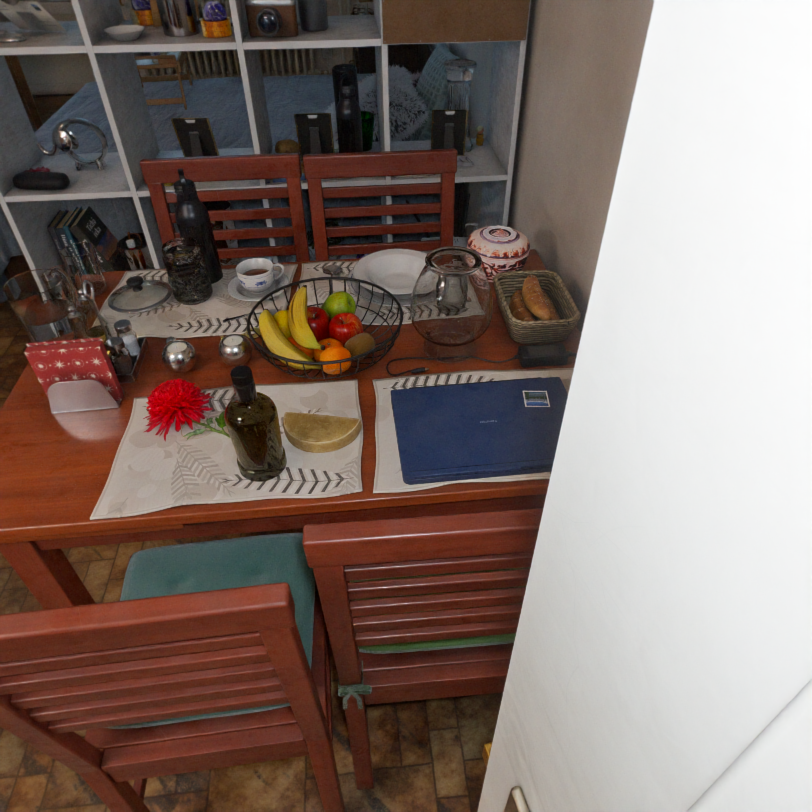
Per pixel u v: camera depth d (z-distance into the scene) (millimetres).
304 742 1001
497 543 722
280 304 1408
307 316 1244
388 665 1083
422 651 1102
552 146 1546
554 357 1225
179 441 1080
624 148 150
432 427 1072
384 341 1259
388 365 1243
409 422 1082
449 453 1025
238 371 899
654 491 164
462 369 1233
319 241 1704
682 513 154
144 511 962
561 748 273
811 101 100
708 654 154
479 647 1107
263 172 1597
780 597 126
